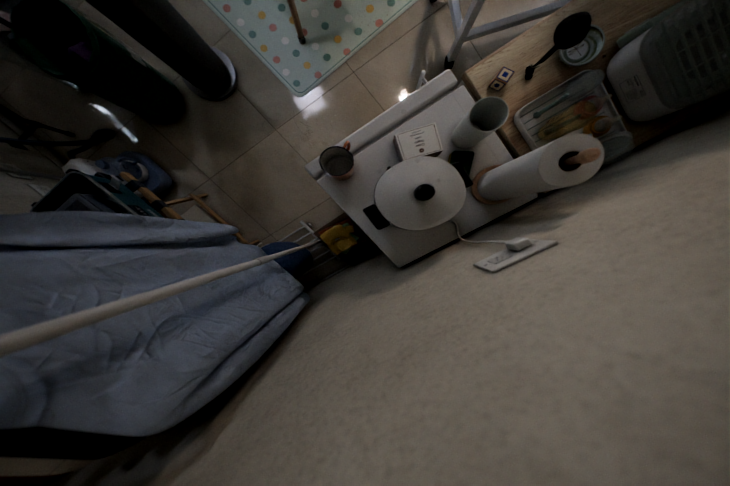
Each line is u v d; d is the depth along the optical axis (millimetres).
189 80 1144
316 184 1407
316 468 211
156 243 511
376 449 197
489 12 1103
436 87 544
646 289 202
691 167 357
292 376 420
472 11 857
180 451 381
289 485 209
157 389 324
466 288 380
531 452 140
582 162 351
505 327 250
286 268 1148
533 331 225
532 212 562
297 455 238
